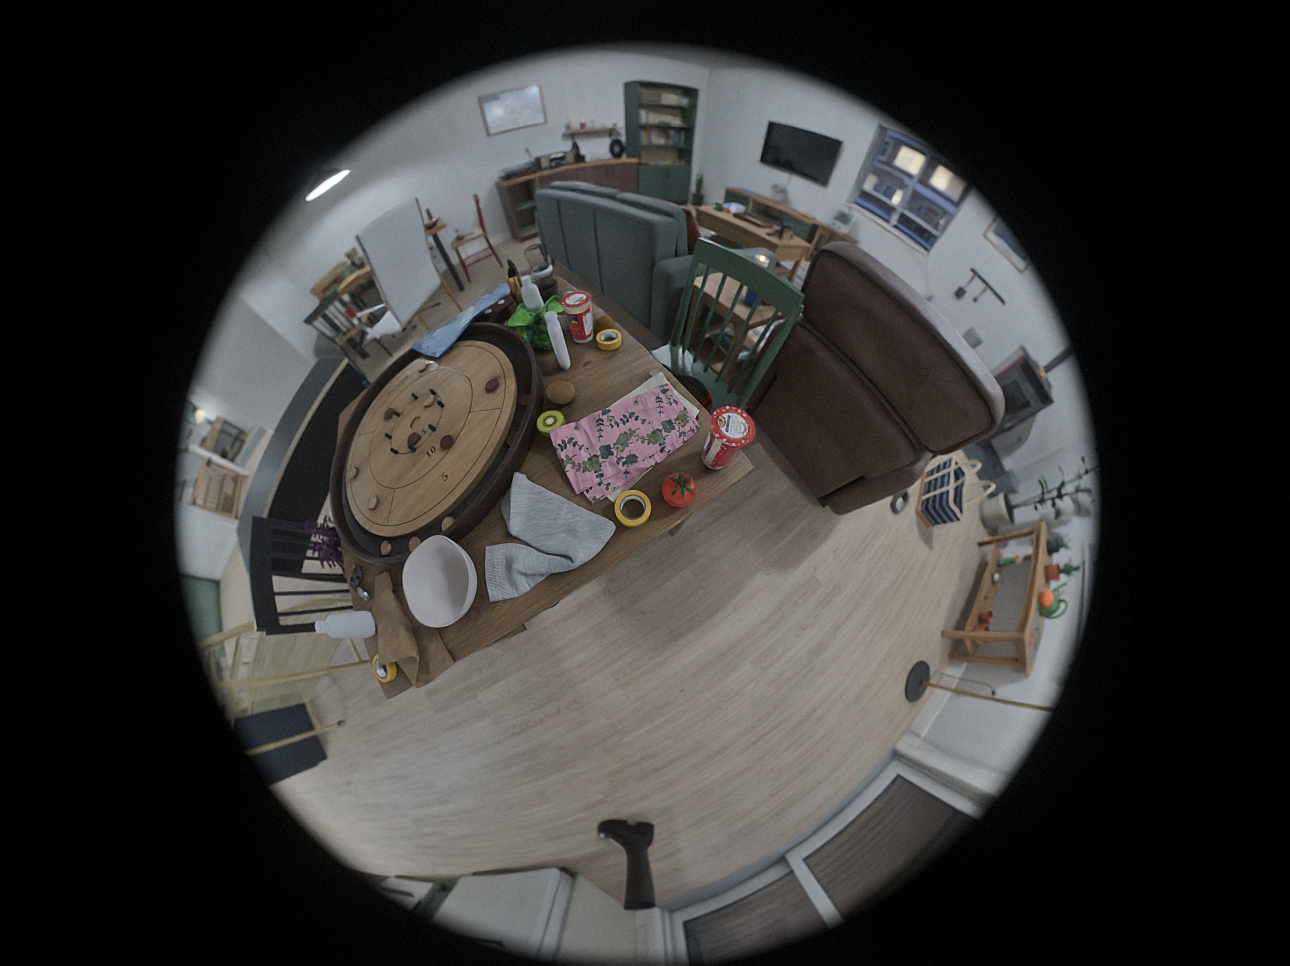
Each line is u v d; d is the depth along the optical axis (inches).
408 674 12.40
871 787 26.12
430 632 14.39
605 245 42.52
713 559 44.62
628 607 42.39
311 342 48.93
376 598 14.35
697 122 55.43
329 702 31.44
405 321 40.72
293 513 22.78
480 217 54.56
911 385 17.06
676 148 71.06
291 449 20.10
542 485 17.59
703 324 51.85
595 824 29.01
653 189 88.34
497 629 14.77
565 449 17.80
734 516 46.82
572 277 71.63
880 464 27.44
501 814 28.44
